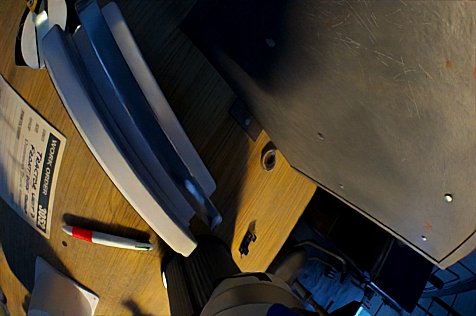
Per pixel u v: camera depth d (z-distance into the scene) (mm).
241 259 335
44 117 126
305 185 372
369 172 126
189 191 102
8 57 68
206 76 220
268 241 360
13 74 82
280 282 129
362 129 99
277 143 280
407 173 83
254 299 79
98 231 192
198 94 221
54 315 104
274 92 159
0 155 83
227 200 282
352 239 1270
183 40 194
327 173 208
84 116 69
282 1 73
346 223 1376
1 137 82
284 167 325
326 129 137
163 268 245
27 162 117
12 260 99
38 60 90
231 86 231
